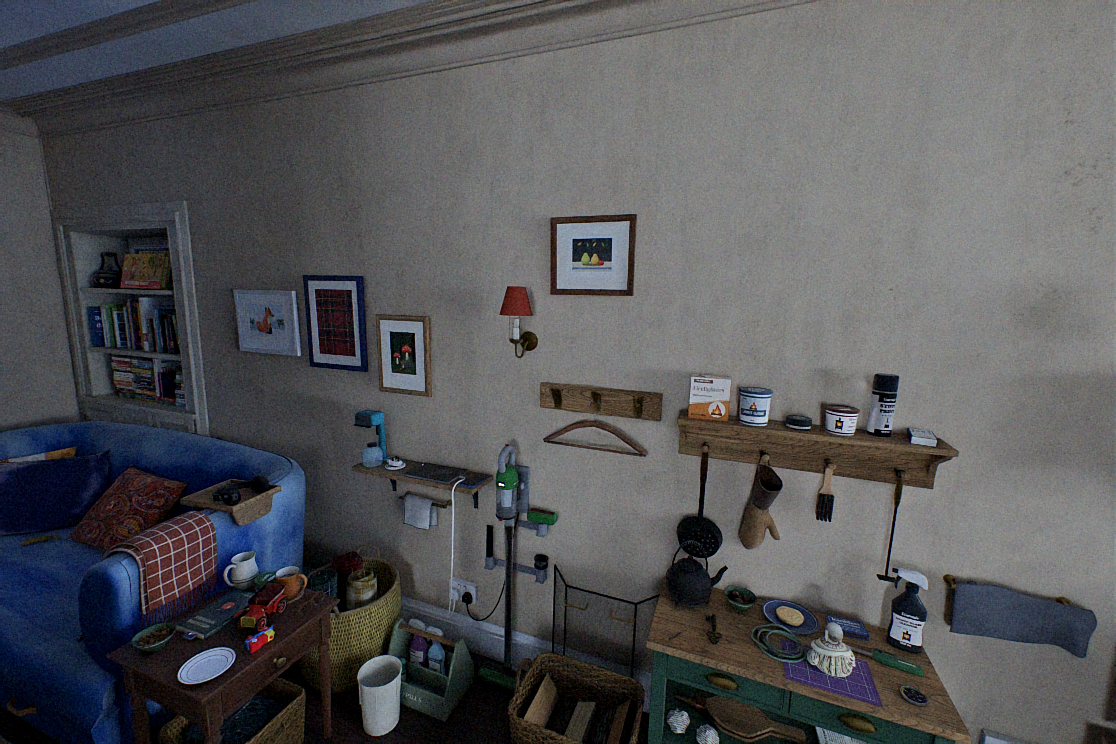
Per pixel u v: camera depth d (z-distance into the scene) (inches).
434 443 89.54
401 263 86.53
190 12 70.07
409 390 88.95
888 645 61.51
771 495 62.79
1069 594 57.37
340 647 79.08
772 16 60.15
